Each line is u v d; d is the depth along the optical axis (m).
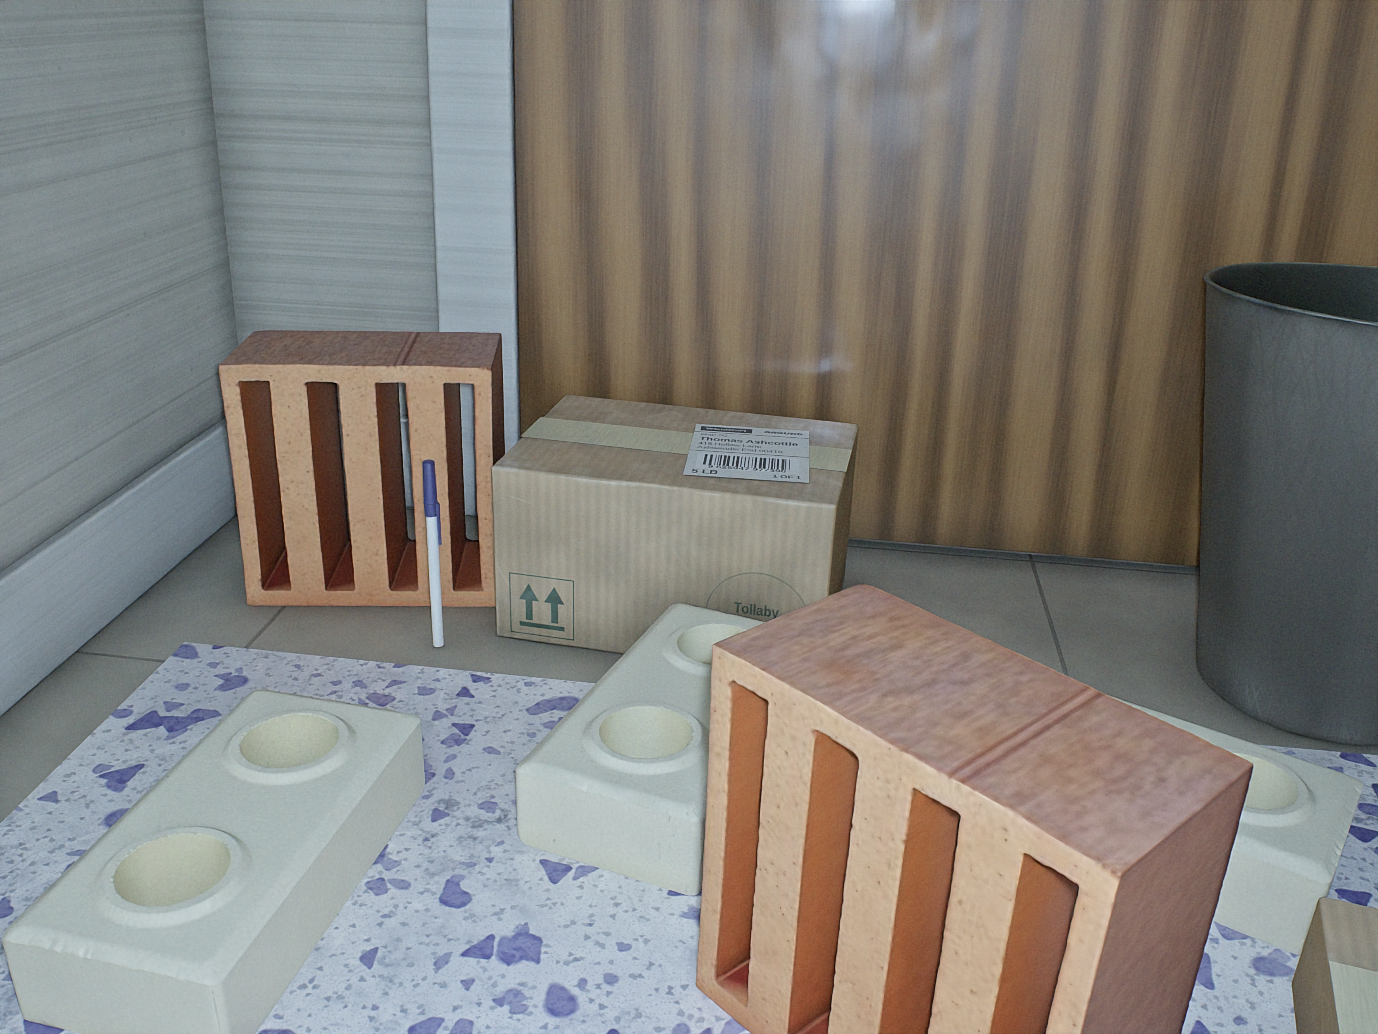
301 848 0.616
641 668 0.792
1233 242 0.971
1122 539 1.082
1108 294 1.000
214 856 0.619
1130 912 0.419
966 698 0.498
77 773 0.755
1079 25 0.923
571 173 1.016
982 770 0.451
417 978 0.611
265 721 0.712
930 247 1.003
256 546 0.947
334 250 1.079
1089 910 0.412
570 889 0.676
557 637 0.924
